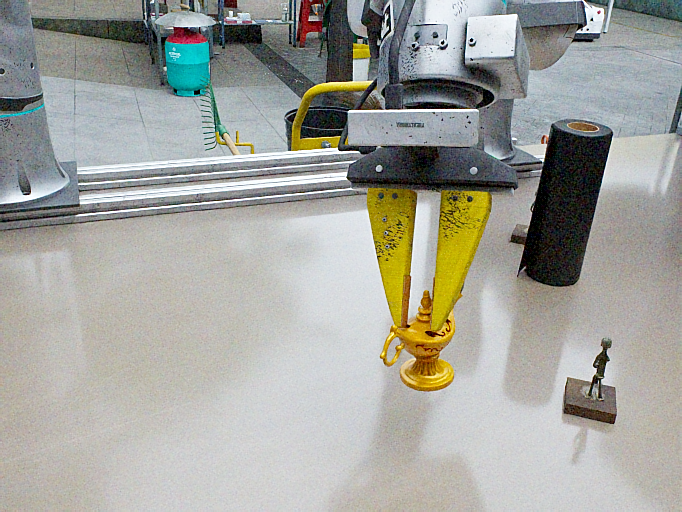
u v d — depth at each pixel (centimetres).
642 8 1085.5
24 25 89.5
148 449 59.0
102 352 71.2
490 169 51.4
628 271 92.5
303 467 57.9
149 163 113.2
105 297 80.9
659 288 88.6
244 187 105.6
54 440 59.5
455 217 52.5
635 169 130.2
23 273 85.1
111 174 109.8
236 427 61.9
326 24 630.8
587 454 60.7
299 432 61.7
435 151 51.5
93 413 62.8
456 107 53.0
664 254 97.7
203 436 60.7
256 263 90.1
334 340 74.9
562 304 83.9
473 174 51.7
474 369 71.2
